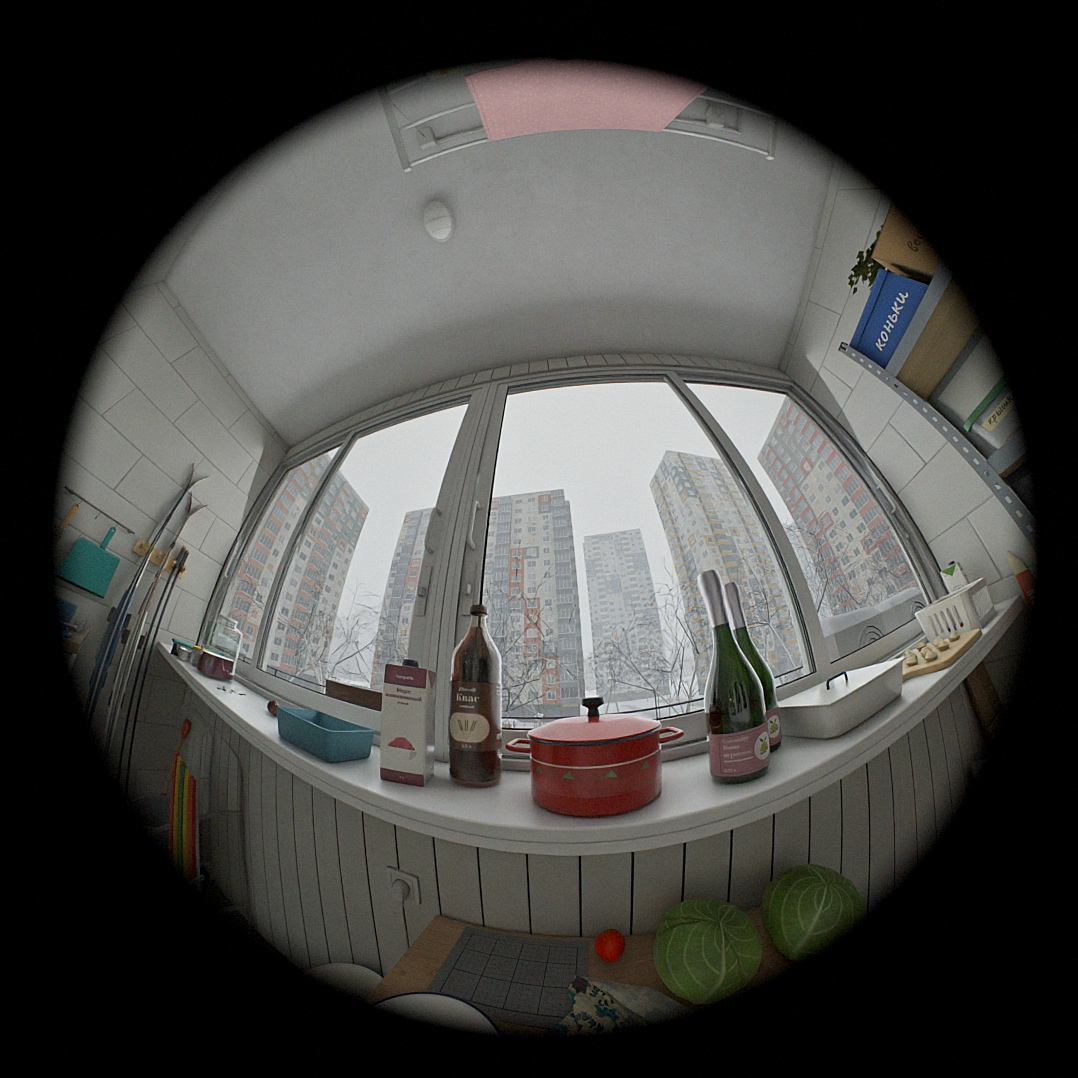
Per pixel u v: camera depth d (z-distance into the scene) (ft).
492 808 0.743
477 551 2.191
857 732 0.502
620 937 0.412
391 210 1.397
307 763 0.723
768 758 0.638
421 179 1.114
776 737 0.809
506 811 0.724
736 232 1.542
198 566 2.353
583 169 1.183
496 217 1.800
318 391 3.721
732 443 2.462
